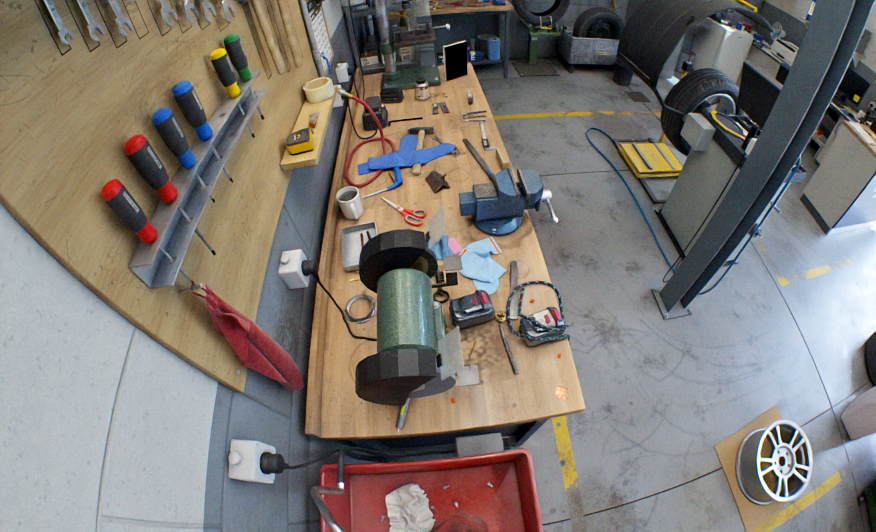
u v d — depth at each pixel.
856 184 1.684
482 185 1.128
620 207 2.425
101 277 0.291
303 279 0.858
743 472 1.224
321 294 1.015
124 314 0.326
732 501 1.184
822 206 2.105
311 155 0.849
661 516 1.234
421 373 0.642
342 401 0.878
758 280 1.937
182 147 0.411
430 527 0.806
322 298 1.017
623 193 2.510
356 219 1.228
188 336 0.440
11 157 0.170
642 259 2.138
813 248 2.034
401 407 0.845
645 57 1.621
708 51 3.500
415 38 1.666
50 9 0.172
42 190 0.211
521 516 0.816
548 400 0.842
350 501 0.867
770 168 1.002
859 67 1.954
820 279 1.856
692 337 1.775
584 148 2.862
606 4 3.450
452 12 3.049
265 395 0.666
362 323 1.017
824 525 0.906
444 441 1.394
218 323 0.474
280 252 0.851
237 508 0.463
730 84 1.614
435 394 0.800
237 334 0.509
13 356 0.171
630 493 1.334
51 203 0.223
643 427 1.522
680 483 1.312
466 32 3.759
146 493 0.291
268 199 0.769
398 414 0.837
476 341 0.960
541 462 1.492
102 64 0.275
